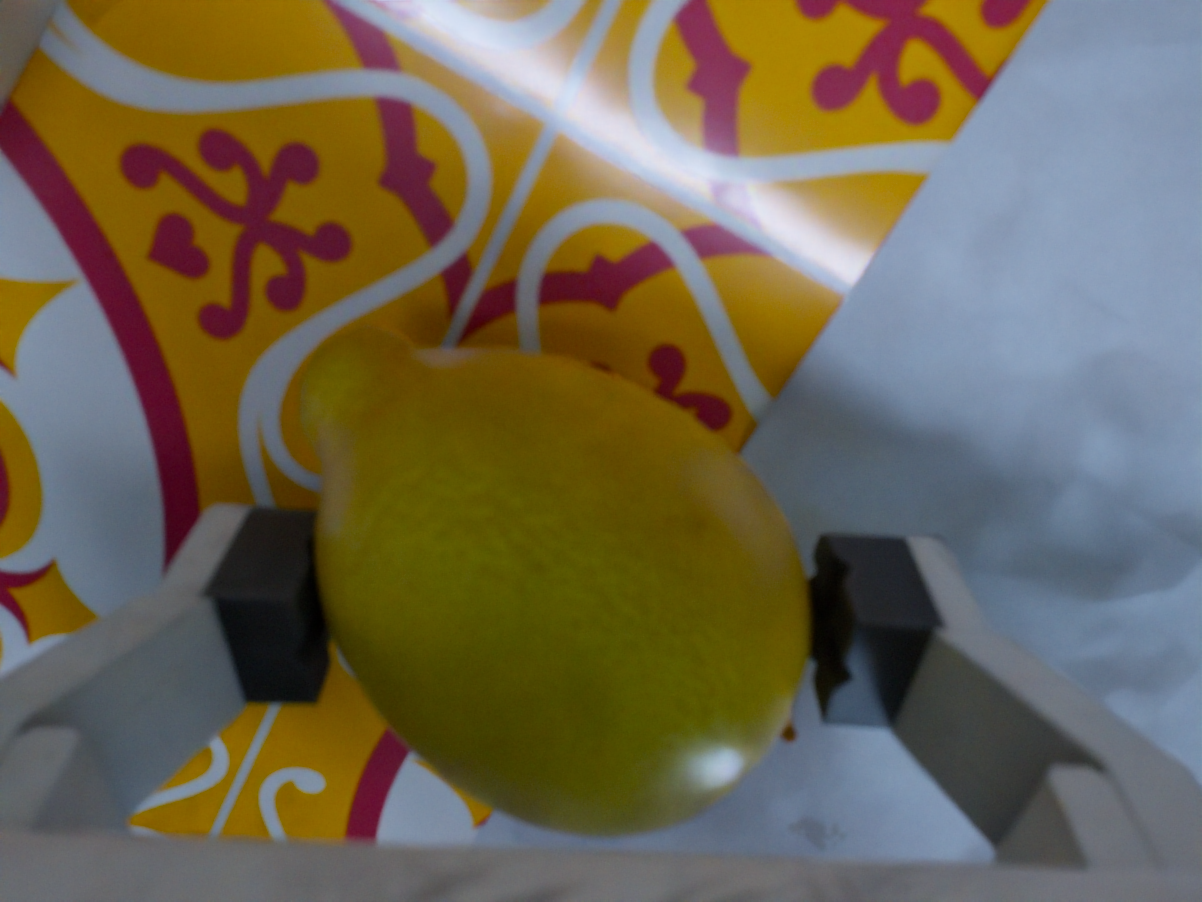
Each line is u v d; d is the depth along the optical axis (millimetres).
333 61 101
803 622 90
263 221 110
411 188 107
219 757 152
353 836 159
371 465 82
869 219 106
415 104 102
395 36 99
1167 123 99
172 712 86
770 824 152
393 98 102
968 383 114
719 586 81
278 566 90
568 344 115
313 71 101
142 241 111
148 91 103
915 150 102
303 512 98
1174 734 138
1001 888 56
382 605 80
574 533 77
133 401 122
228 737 149
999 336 111
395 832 158
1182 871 65
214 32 100
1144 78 97
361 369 90
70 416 123
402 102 102
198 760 152
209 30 100
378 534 80
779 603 86
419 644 79
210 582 87
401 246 110
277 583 88
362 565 81
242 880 54
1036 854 73
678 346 114
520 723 79
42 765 67
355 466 84
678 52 99
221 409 122
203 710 89
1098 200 103
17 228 112
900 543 98
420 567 78
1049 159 101
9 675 75
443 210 108
